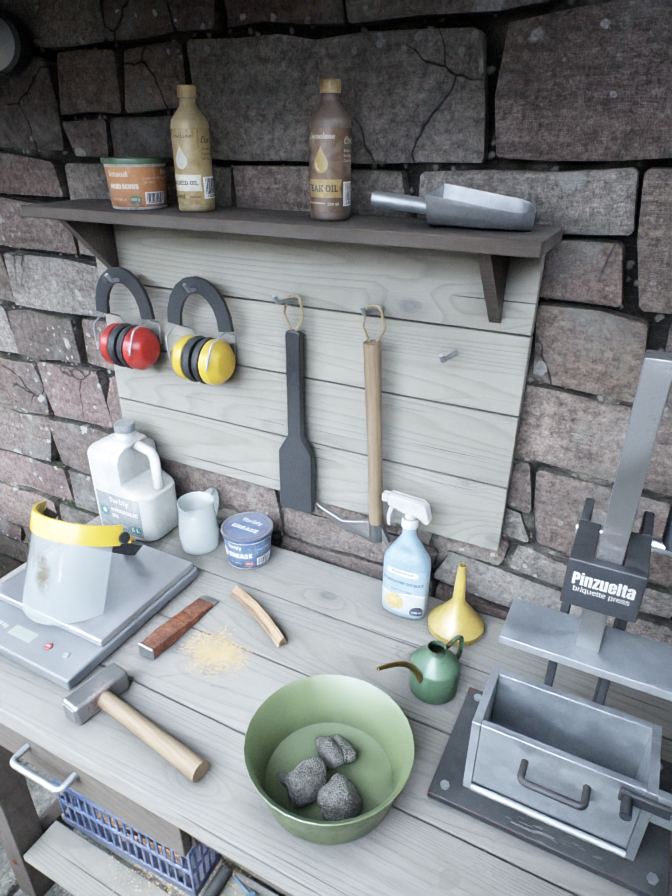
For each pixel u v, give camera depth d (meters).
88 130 1.269
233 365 1.258
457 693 1.082
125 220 1.093
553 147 0.892
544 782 0.837
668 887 0.793
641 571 0.687
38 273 1.505
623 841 0.814
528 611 0.830
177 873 1.382
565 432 1.066
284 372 1.248
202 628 1.225
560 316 0.986
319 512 1.394
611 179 0.877
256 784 0.836
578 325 0.981
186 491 1.585
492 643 1.190
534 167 0.935
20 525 2.052
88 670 1.111
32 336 1.610
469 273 0.995
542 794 0.797
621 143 0.852
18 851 1.463
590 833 0.852
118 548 1.220
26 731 1.036
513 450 1.086
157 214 1.059
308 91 1.026
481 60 0.896
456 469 1.154
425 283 1.036
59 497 1.909
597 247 0.921
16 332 1.635
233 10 1.042
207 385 1.359
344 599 1.303
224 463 1.434
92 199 1.304
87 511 1.852
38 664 1.104
